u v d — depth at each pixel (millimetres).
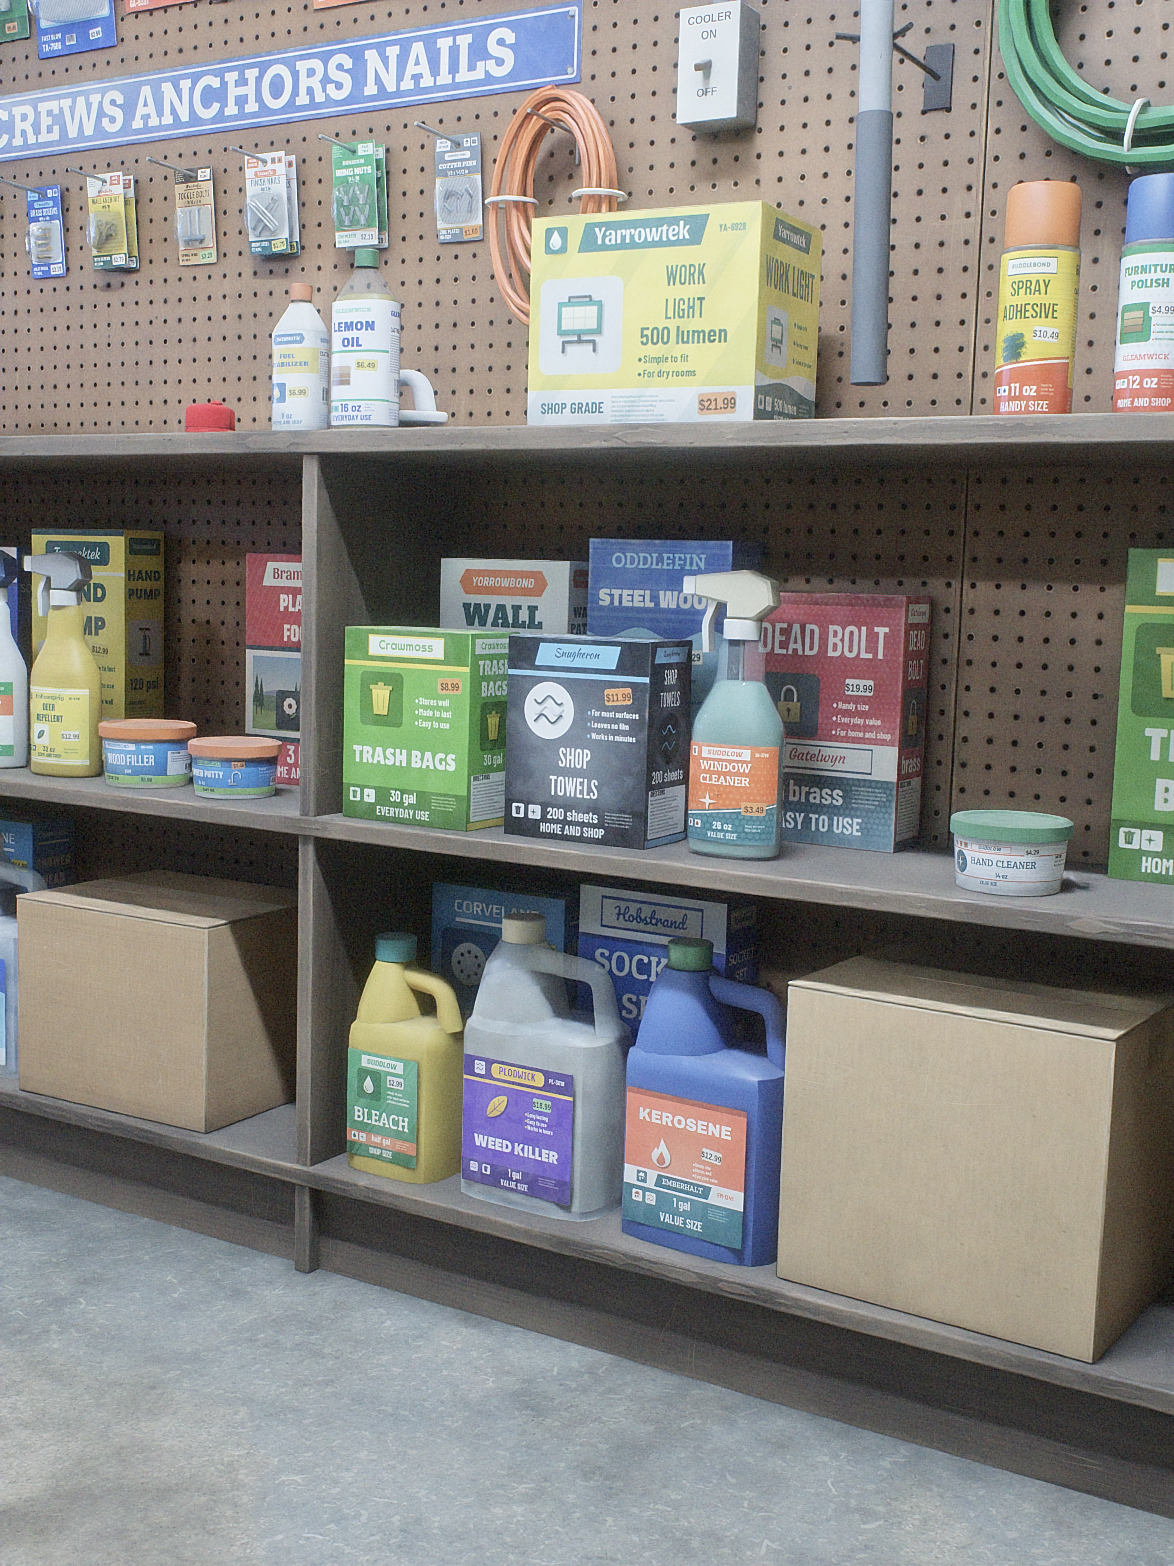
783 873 1594
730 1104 1656
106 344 2331
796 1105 1615
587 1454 1546
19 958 2129
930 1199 1548
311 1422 1589
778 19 1802
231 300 2212
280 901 2132
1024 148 1684
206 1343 1743
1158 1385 1444
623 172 1910
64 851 2413
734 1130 1654
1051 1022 1488
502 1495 1473
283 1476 1494
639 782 1700
